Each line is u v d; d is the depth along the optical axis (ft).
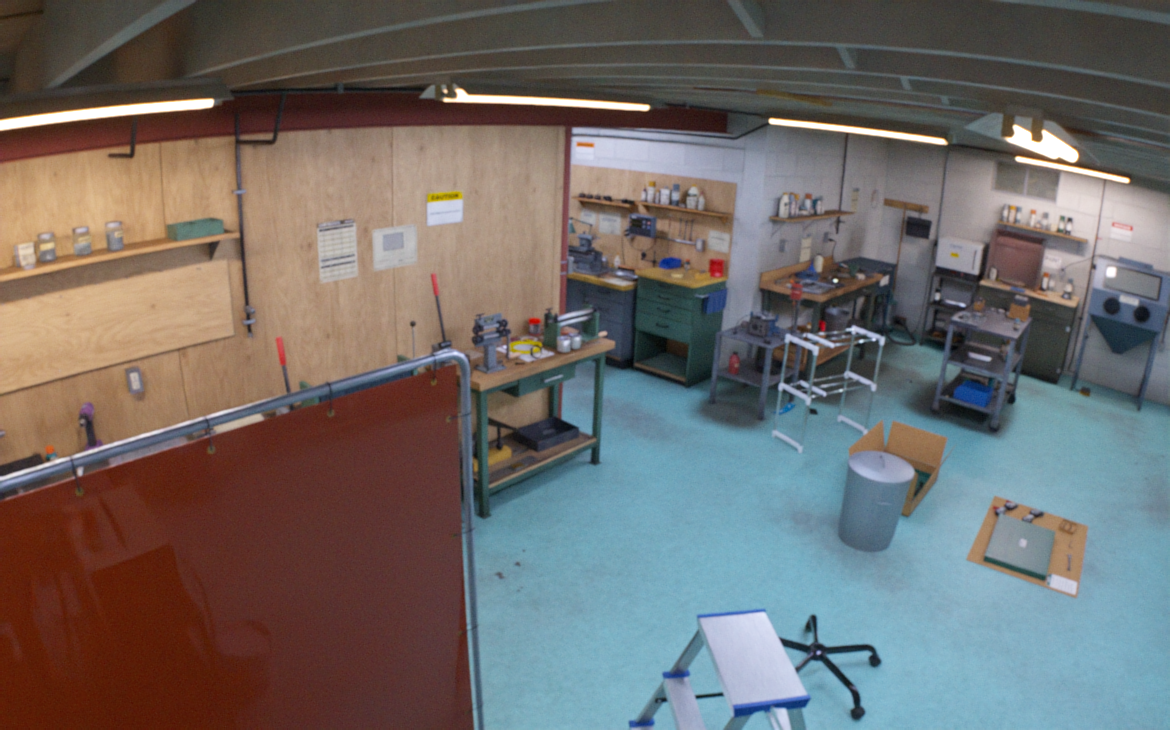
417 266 12.592
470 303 13.777
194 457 3.775
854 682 9.398
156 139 8.624
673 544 12.835
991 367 18.341
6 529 2.943
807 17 3.227
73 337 8.222
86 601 3.375
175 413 9.765
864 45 3.086
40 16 4.568
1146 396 21.097
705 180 20.050
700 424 17.954
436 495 5.343
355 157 11.023
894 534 12.724
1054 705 8.525
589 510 13.861
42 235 7.297
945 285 25.742
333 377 11.848
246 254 10.054
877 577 11.864
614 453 16.245
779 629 10.587
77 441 8.615
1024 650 9.758
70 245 7.937
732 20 3.505
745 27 3.468
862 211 25.122
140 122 8.366
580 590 11.449
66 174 7.631
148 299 8.971
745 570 12.100
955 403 20.002
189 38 5.318
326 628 4.819
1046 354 21.939
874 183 25.442
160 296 9.103
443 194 12.569
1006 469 15.898
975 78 3.845
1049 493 14.712
